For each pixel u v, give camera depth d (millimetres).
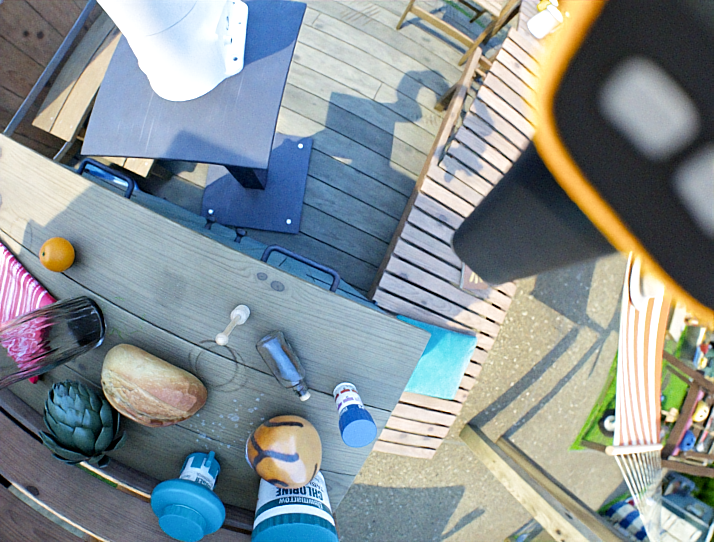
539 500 838
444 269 1021
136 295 305
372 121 1239
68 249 253
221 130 361
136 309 306
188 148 352
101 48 577
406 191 1302
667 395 2552
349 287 854
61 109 571
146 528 229
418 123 1291
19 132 526
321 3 1125
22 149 234
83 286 285
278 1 356
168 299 316
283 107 1145
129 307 303
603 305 1763
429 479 1491
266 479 269
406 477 1448
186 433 329
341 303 368
